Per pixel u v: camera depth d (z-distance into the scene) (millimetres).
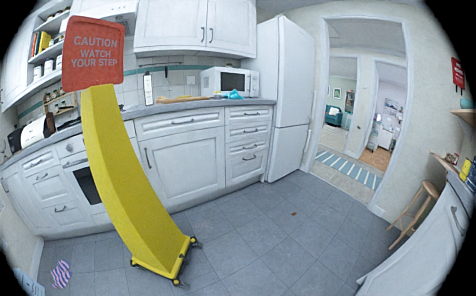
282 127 1265
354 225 867
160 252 503
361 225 840
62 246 427
